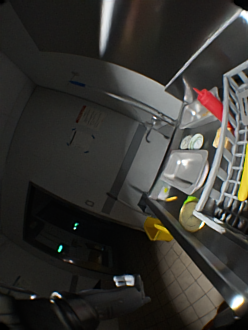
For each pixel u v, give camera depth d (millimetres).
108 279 1609
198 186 340
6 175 1337
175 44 301
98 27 318
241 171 206
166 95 727
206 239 235
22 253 1305
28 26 238
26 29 258
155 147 1510
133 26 280
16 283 666
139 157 1500
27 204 1397
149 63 496
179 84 512
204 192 239
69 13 215
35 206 2919
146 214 1134
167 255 1180
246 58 125
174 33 246
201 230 271
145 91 797
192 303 401
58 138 1394
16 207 1381
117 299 75
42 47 483
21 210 1393
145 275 1265
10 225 1379
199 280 562
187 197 410
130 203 1529
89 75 822
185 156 487
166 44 324
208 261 156
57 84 1148
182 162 534
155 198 639
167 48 345
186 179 458
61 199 1443
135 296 84
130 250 2124
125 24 278
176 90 574
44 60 665
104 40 409
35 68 811
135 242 2129
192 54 307
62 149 1408
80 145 1422
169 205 502
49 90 1328
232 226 169
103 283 1175
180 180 496
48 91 1327
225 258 143
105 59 574
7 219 1368
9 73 709
